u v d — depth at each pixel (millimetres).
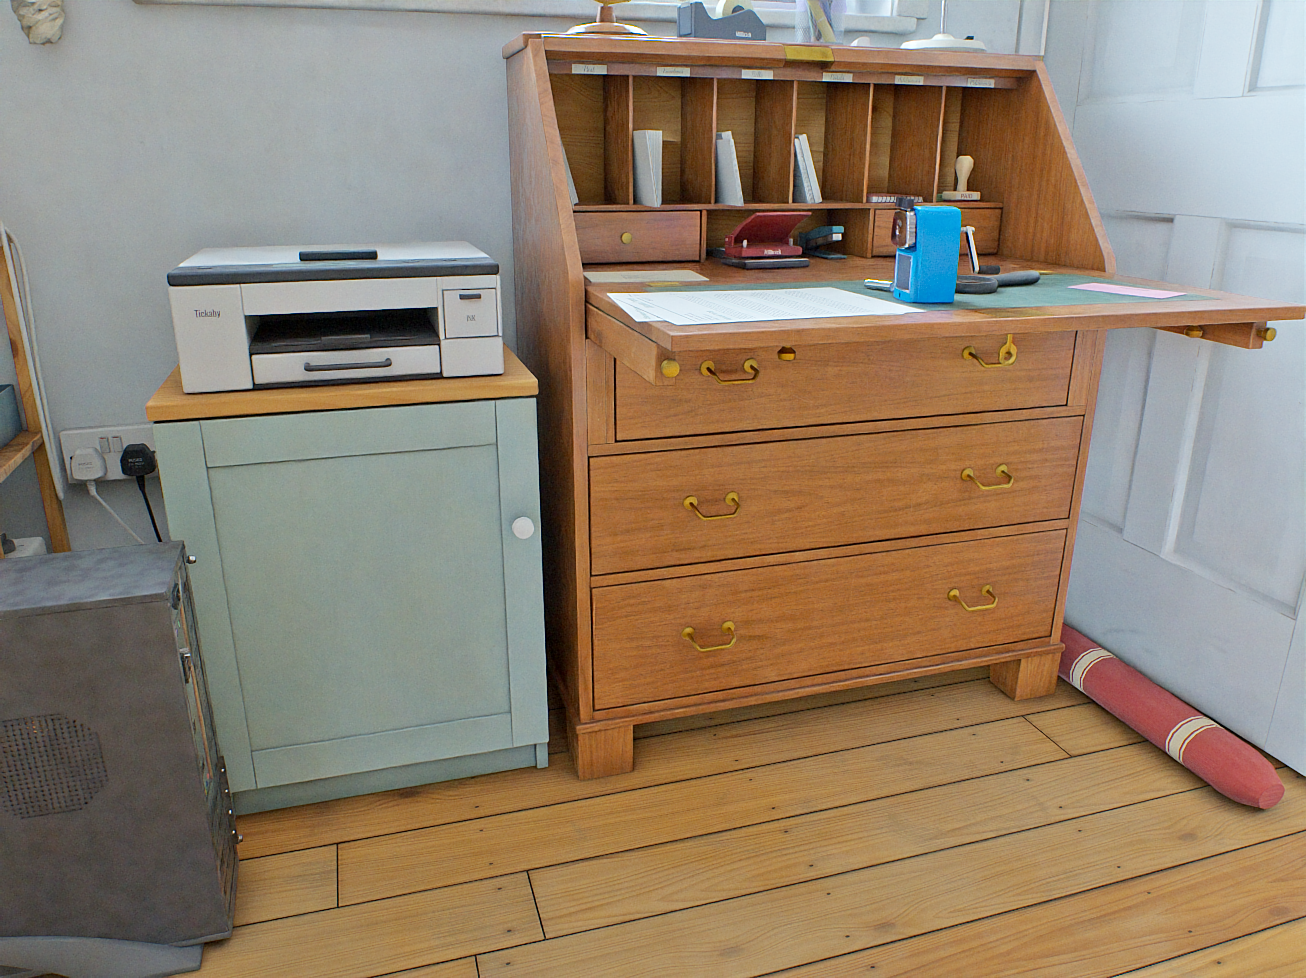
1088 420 1553
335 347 1228
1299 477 1433
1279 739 1502
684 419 1342
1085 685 1678
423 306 1242
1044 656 1680
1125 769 1501
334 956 1141
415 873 1279
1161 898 1234
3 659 964
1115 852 1318
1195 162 1540
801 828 1370
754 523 1427
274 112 1483
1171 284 1334
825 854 1318
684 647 1458
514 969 1126
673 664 1461
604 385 1292
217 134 1469
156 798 1060
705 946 1161
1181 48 1546
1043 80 1570
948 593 1576
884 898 1238
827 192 1726
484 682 1404
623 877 1275
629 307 1084
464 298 1243
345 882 1261
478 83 1557
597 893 1246
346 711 1354
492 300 1264
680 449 1357
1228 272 1518
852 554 1496
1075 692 1720
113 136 1428
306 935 1172
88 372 1518
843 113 1644
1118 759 1526
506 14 1526
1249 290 1478
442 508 1304
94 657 992
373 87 1513
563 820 1385
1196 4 1513
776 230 1500
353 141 1529
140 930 1103
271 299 1185
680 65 1451
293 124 1496
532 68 1337
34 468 1537
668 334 936
